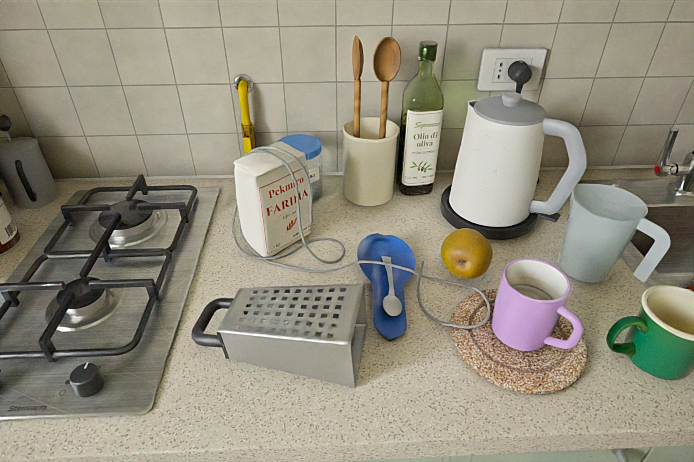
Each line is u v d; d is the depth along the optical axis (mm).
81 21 804
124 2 790
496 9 823
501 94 917
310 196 753
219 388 582
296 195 725
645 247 962
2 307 662
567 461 636
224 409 559
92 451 518
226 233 838
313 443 525
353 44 789
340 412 556
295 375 597
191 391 579
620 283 734
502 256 787
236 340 588
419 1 810
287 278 743
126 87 875
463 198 828
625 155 1012
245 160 719
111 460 522
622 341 641
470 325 651
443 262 774
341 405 563
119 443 525
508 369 593
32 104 886
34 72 851
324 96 903
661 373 584
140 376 589
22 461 514
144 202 864
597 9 831
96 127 919
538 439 537
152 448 521
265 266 766
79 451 518
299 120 930
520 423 544
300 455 534
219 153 965
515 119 730
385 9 815
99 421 547
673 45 875
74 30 812
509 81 893
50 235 824
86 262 701
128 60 846
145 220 824
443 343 639
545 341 602
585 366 598
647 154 1013
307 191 775
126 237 813
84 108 895
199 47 838
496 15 829
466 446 539
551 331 597
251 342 583
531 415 553
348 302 593
